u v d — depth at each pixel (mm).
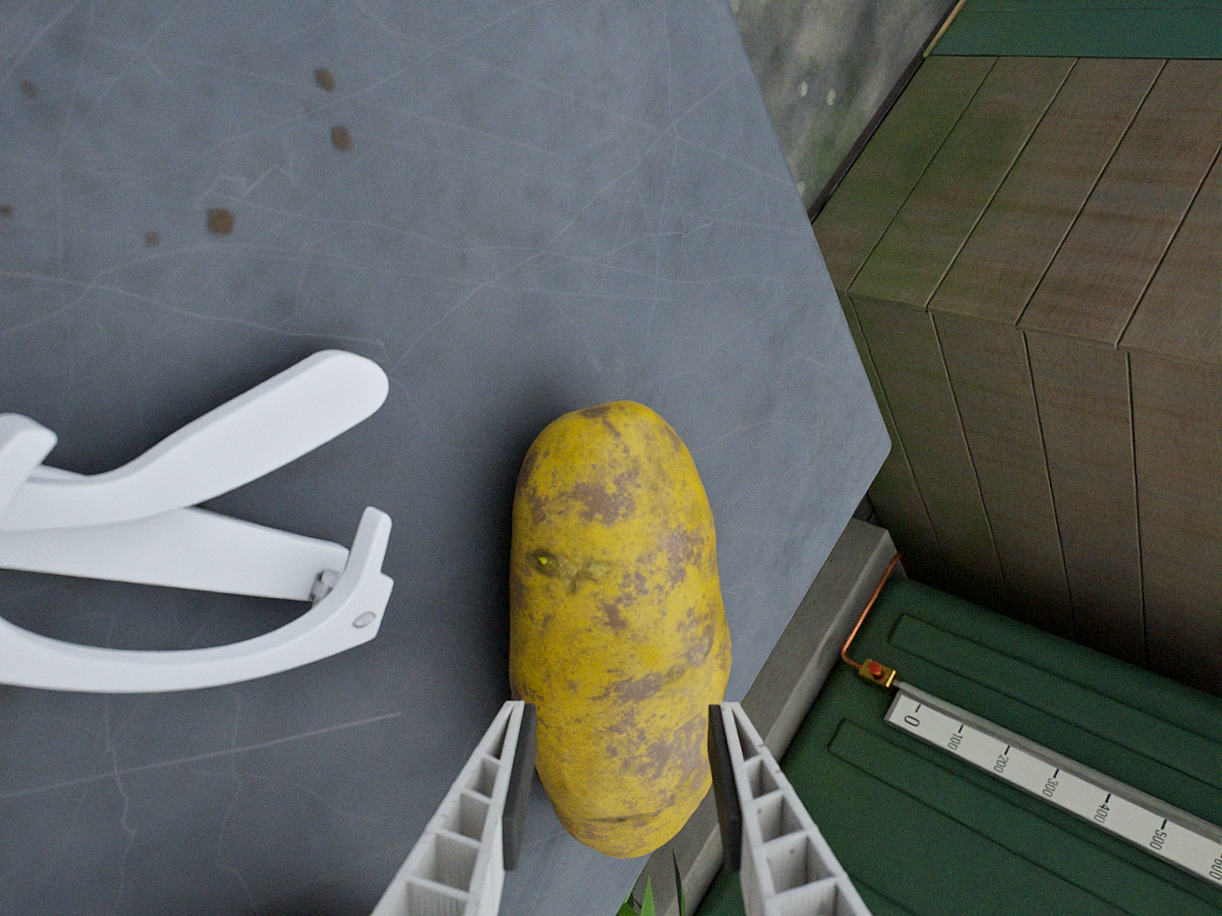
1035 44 1626
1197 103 1409
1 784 126
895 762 1680
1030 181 1457
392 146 142
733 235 208
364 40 135
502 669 192
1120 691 1607
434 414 162
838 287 1497
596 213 177
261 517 143
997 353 1396
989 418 1544
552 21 158
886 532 1888
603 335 187
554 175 167
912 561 2190
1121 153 1415
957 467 1729
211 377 132
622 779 177
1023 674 1675
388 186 144
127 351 123
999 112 1568
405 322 153
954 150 1561
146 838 144
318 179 135
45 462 119
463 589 178
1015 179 1471
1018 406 1472
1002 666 1697
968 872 1548
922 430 1693
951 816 1598
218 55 121
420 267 152
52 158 111
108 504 116
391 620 167
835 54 1539
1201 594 1610
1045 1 1678
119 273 120
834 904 117
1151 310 1246
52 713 128
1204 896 1406
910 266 1458
